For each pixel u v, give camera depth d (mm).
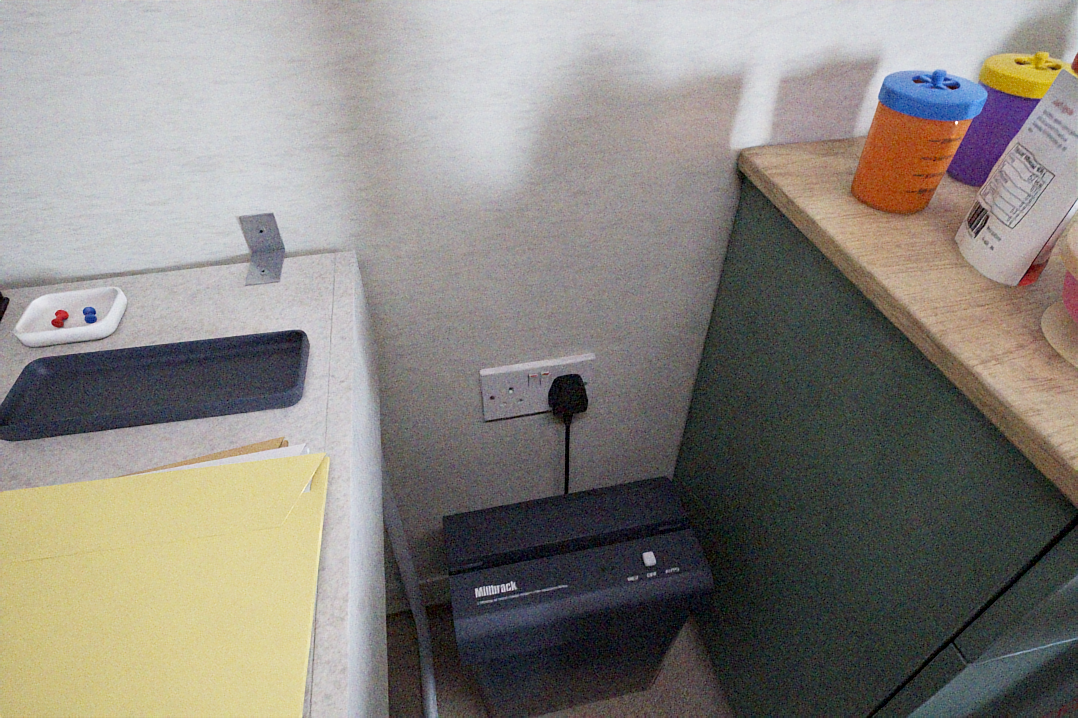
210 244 574
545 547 767
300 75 496
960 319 417
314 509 359
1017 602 391
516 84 536
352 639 329
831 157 601
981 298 434
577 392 764
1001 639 410
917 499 462
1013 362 385
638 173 619
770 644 736
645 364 809
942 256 473
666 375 832
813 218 519
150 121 495
